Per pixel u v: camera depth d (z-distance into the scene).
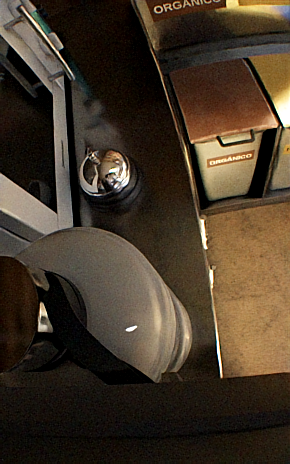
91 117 0.446
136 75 0.416
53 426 0.057
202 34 0.622
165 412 0.057
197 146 0.789
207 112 0.685
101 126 0.435
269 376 0.067
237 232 1.152
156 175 0.389
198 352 0.349
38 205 0.334
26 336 0.111
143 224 0.392
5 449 0.052
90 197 0.401
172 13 0.553
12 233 0.331
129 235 0.400
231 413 0.052
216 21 0.561
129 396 0.068
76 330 0.099
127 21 0.437
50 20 0.538
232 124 0.655
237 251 1.148
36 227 0.325
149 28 0.617
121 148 0.416
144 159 0.399
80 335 0.099
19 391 0.078
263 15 0.492
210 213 1.182
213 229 1.197
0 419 0.060
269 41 0.594
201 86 0.695
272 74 0.602
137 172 0.385
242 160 0.845
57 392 0.075
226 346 1.141
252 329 1.102
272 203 1.080
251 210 1.130
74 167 0.450
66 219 0.401
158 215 0.384
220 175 0.950
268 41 0.595
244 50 0.643
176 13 0.551
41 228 0.335
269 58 0.602
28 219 0.311
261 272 1.101
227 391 0.063
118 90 0.429
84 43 0.476
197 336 0.351
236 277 1.144
